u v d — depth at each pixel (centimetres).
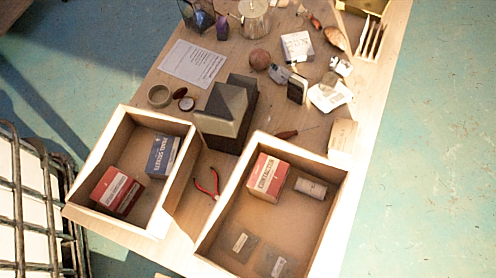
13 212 132.0
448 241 163.3
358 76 110.3
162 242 92.2
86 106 214.6
